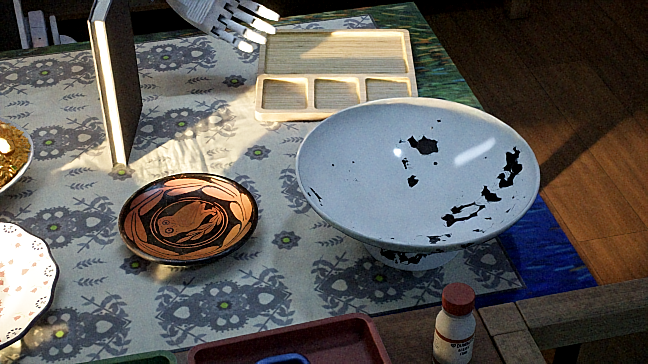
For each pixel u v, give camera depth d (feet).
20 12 6.745
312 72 5.347
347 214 4.077
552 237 4.367
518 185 4.140
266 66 5.390
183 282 4.150
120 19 4.590
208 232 4.305
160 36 5.693
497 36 10.604
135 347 3.873
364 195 4.238
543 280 4.161
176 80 5.334
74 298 4.079
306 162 4.209
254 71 5.402
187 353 3.184
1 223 4.318
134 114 4.927
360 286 4.131
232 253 4.286
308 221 4.447
